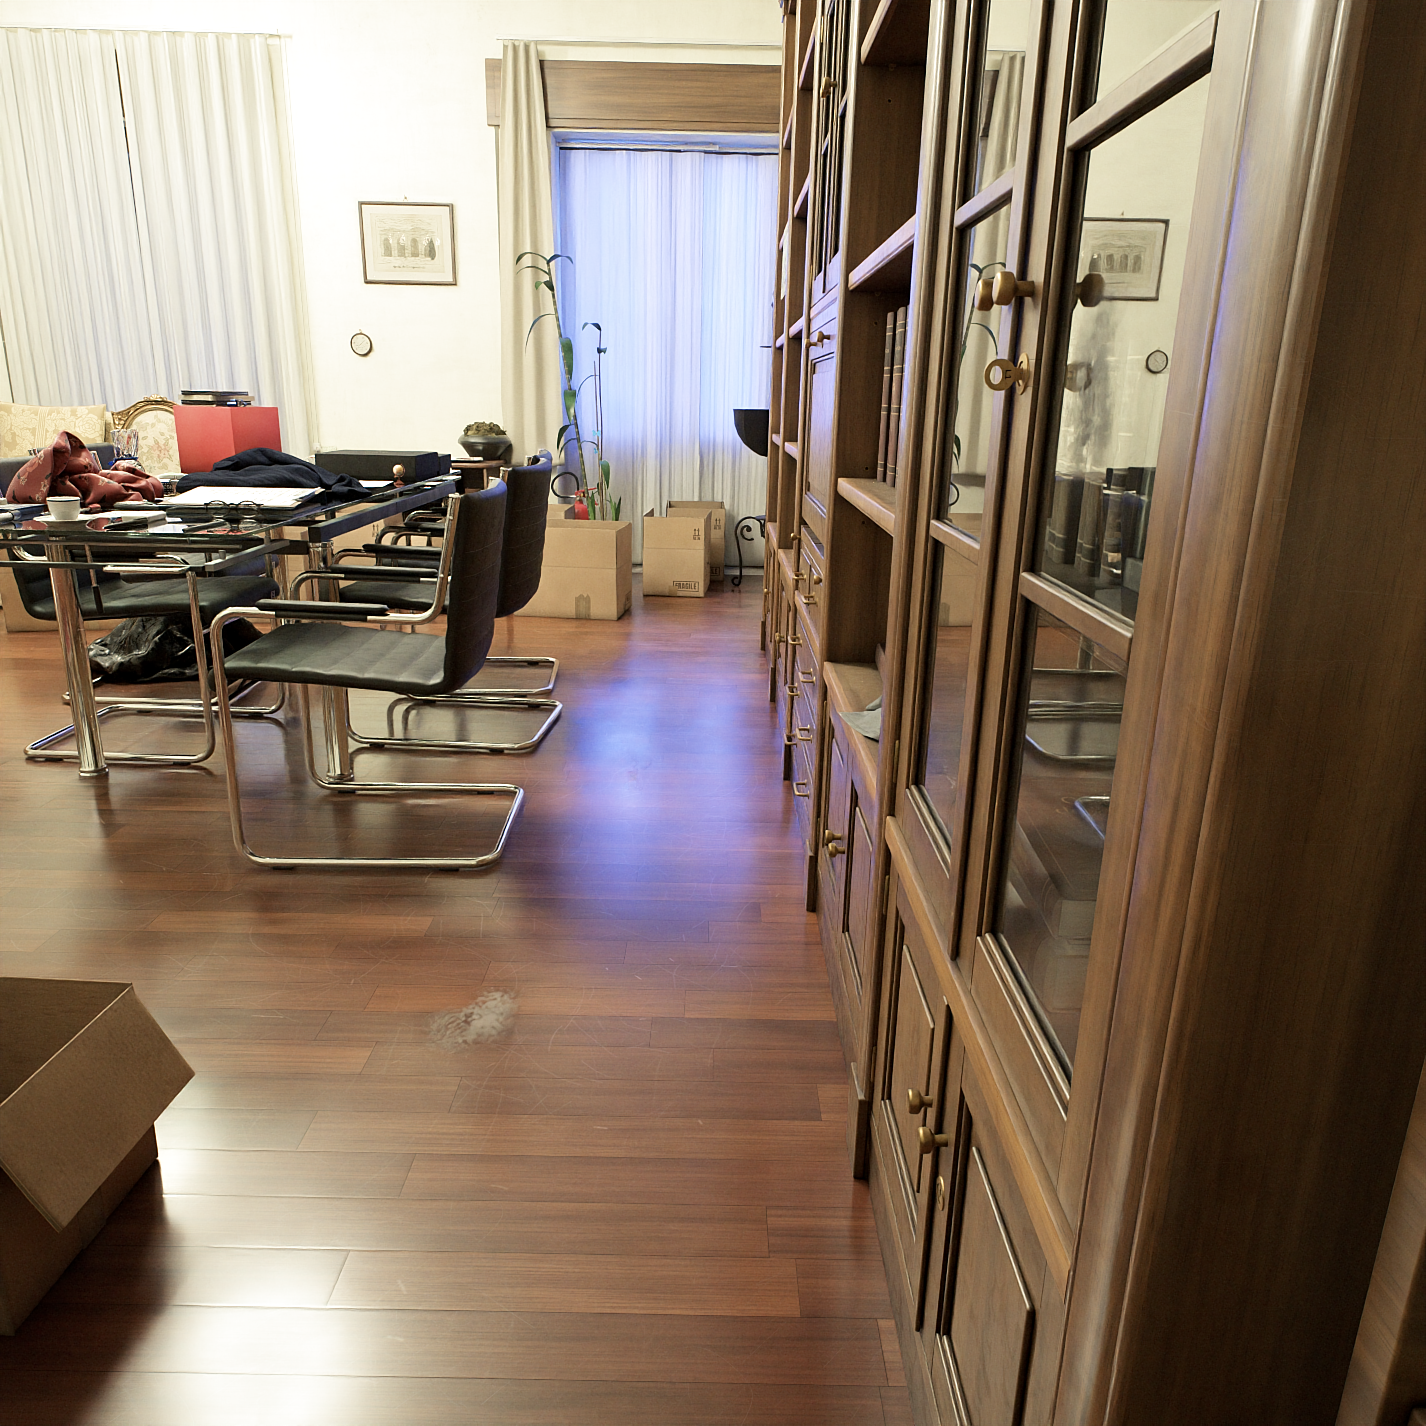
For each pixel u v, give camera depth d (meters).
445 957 2.050
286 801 2.802
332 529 2.823
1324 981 0.491
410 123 5.818
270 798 2.820
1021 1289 0.788
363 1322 1.246
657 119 5.775
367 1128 1.572
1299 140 0.408
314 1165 1.495
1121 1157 0.557
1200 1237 0.532
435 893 2.309
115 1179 1.398
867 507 1.610
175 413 3.575
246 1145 1.532
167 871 2.386
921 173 1.169
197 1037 1.782
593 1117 1.607
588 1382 1.177
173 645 3.953
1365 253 0.402
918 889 1.136
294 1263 1.328
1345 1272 0.538
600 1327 1.246
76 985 1.425
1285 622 0.442
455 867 2.416
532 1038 1.799
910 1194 1.210
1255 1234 0.532
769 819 2.753
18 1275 1.219
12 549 2.915
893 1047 1.353
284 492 2.690
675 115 5.769
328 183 5.905
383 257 6.001
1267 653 0.446
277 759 3.116
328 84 5.765
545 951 2.080
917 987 1.191
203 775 2.976
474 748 3.224
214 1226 1.383
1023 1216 0.768
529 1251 1.354
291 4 5.658
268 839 2.565
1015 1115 0.778
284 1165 1.494
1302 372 0.414
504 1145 1.543
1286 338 0.417
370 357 6.167
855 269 1.813
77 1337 1.219
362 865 2.405
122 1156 1.290
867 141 1.841
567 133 5.877
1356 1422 0.461
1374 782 0.463
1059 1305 0.687
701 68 5.710
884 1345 1.231
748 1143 1.558
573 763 3.137
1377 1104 0.510
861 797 1.618
